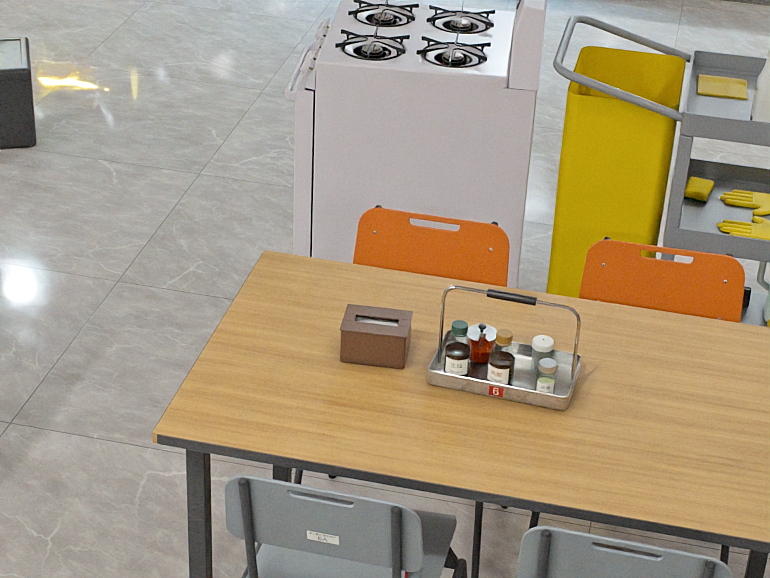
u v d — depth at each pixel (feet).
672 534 9.112
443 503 13.110
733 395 10.283
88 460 13.405
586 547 8.697
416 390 10.169
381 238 11.967
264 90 20.445
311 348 10.550
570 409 10.059
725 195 14.444
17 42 18.854
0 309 15.463
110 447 13.580
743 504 9.279
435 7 14.616
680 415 10.056
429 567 10.162
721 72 14.268
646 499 9.280
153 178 18.096
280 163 18.586
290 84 14.145
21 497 12.930
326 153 13.996
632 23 23.206
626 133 13.370
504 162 13.823
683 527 9.073
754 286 16.531
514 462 9.539
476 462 9.522
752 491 9.393
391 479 9.385
